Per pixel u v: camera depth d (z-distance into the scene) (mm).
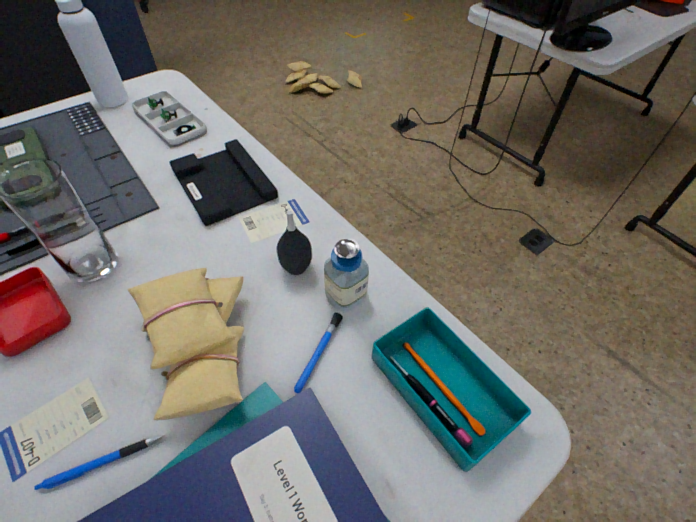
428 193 1887
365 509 429
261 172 782
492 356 567
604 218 1791
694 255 1565
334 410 518
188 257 676
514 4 1489
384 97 2425
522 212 1806
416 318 567
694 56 2795
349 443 493
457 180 1941
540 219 1784
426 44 2885
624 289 1550
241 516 424
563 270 1606
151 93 1007
